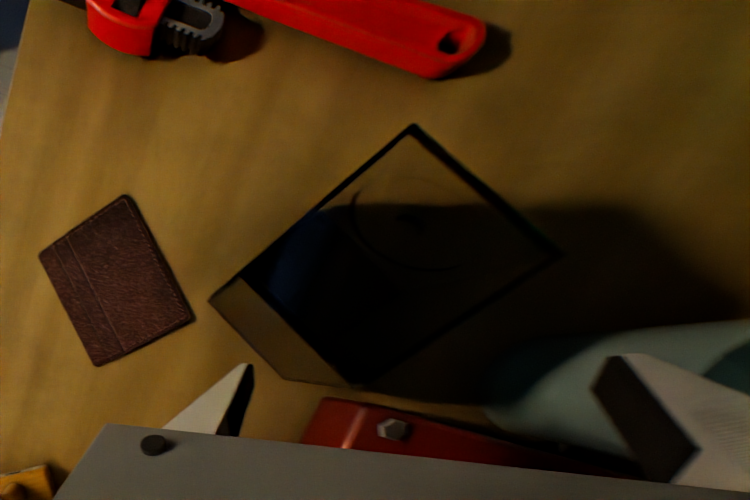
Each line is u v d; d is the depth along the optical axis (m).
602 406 0.077
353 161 0.195
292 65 0.197
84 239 0.242
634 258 0.168
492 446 0.160
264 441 0.067
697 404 0.061
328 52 0.192
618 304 0.172
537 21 0.167
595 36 0.162
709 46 0.153
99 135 0.233
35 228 0.255
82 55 0.230
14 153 0.252
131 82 0.223
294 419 0.221
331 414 0.197
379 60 0.183
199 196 0.220
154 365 0.243
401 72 0.184
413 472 0.052
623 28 0.159
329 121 0.196
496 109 0.175
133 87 0.223
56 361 0.264
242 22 0.202
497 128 0.176
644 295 0.169
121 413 0.254
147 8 0.194
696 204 0.160
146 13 0.194
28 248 0.259
